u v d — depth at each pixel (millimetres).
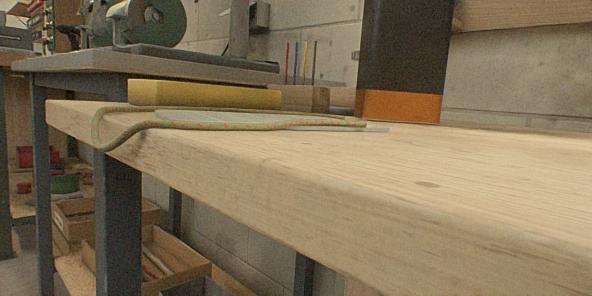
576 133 513
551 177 130
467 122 651
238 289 1126
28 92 2609
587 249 62
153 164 191
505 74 646
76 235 1365
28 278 1417
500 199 92
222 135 185
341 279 950
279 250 1128
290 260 1093
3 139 1491
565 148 255
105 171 390
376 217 91
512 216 77
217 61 745
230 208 140
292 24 1032
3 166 1505
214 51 1338
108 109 260
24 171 2249
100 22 1189
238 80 671
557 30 588
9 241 1558
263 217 125
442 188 99
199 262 1170
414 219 84
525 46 622
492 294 72
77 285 1082
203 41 1391
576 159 192
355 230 96
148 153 195
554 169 150
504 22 622
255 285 1231
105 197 395
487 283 73
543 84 606
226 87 393
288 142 176
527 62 621
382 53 440
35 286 1366
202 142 157
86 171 2323
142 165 202
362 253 95
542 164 163
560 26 585
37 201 1160
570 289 63
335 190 101
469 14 662
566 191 107
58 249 1501
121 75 552
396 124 412
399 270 87
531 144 268
